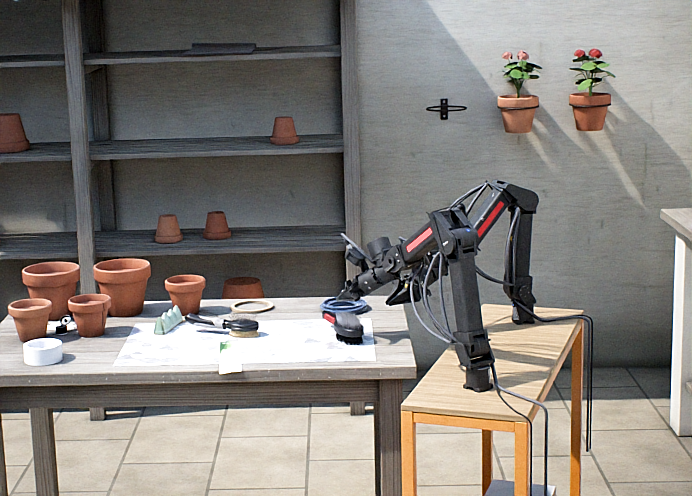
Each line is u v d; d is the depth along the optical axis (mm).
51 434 3931
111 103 5447
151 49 5392
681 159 5406
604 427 4889
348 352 3317
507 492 3725
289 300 3859
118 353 3382
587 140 5404
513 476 4457
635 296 5539
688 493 4266
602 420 4964
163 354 3356
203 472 4588
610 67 5336
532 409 2958
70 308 3521
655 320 5558
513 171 5444
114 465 4682
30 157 5002
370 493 4356
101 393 3296
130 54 5133
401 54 5357
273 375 3211
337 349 3346
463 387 3100
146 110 5447
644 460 4557
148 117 5453
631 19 5291
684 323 4673
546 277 5536
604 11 5289
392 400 3250
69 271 3694
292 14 5339
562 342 3441
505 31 5321
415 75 5373
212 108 5435
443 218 3082
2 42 5409
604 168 5426
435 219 3081
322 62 5376
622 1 5277
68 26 4827
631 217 5466
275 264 5569
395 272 3352
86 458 4759
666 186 5433
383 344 3380
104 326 3559
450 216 3120
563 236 5495
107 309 3553
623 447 4684
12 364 3319
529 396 3026
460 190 5469
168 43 5384
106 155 4989
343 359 3260
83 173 4945
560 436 4813
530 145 5417
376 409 3856
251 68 5393
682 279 4645
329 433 4927
